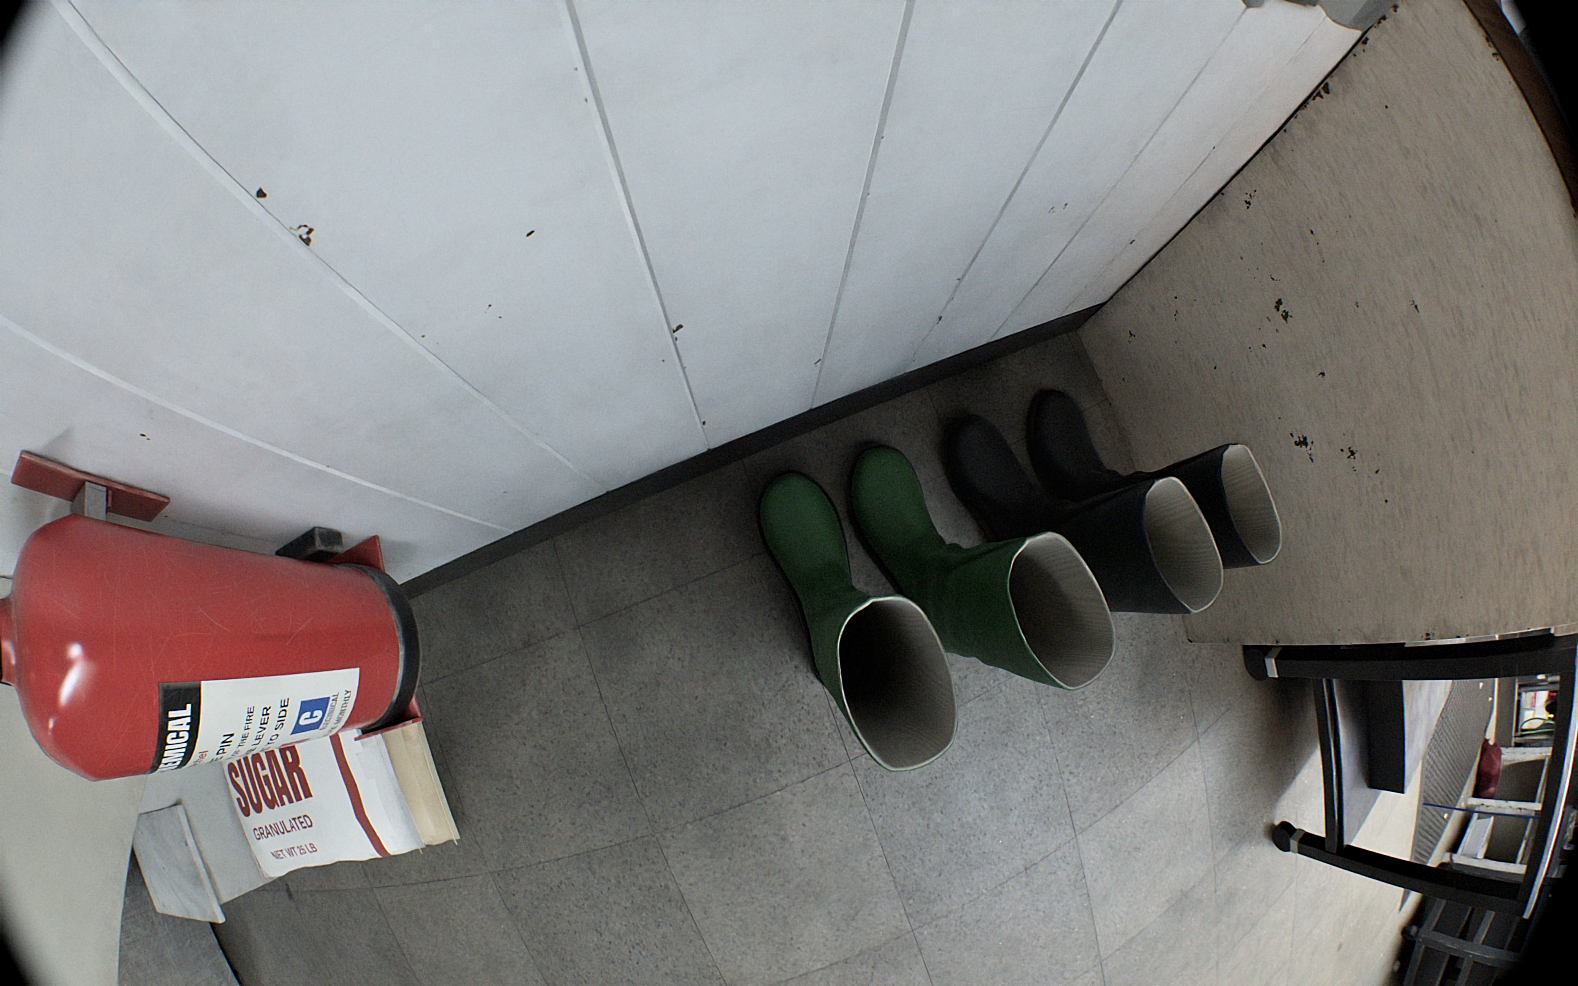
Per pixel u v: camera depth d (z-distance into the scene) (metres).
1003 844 0.681
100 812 0.126
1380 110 0.170
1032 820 0.687
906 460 0.761
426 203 0.177
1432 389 0.219
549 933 0.643
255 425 0.222
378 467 0.347
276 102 0.095
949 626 0.566
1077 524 0.534
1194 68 0.227
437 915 0.635
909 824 0.689
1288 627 0.495
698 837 0.683
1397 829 0.604
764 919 0.660
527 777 0.691
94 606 0.103
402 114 0.134
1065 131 0.287
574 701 0.715
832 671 0.416
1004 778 0.701
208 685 0.180
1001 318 0.632
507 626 0.731
